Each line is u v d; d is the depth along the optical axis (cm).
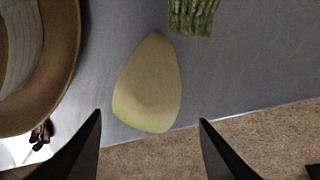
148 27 16.1
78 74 18.8
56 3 17.8
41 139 21.5
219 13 14.4
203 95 15.9
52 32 18.6
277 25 13.5
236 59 14.7
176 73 12.6
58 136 21.0
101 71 18.1
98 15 17.1
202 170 114.2
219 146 6.8
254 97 14.8
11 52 15.4
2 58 14.7
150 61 12.9
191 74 15.8
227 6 14.2
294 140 97.5
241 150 105.7
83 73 18.6
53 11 18.1
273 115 98.0
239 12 14.0
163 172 121.6
